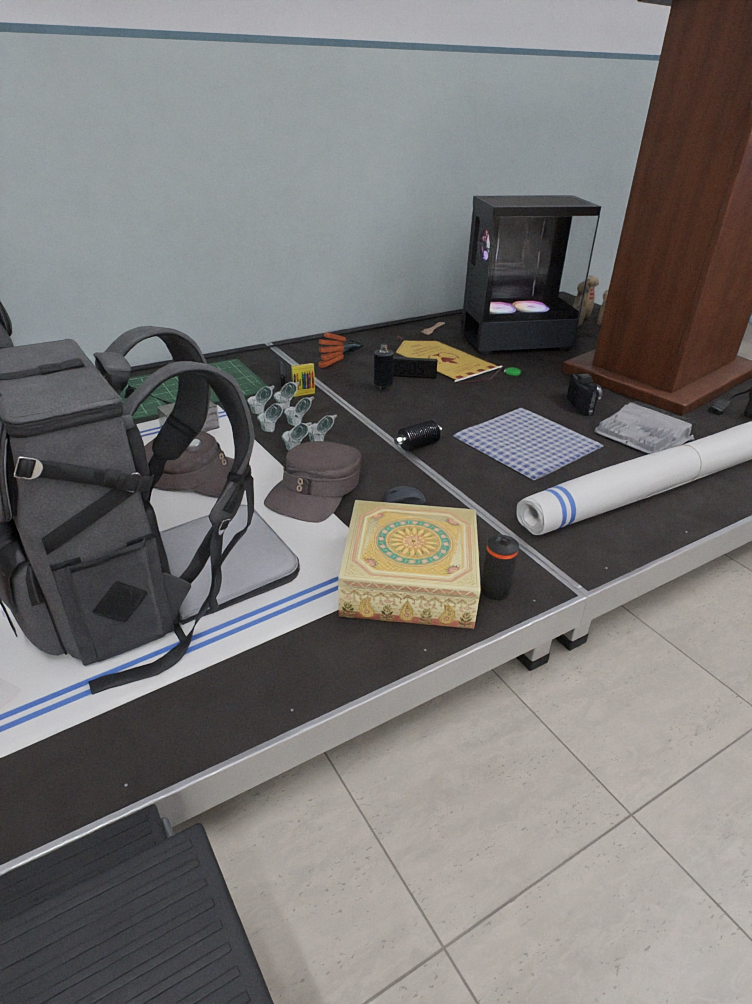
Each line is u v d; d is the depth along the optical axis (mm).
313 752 1058
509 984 914
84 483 939
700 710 1316
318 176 2226
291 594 1271
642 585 1396
